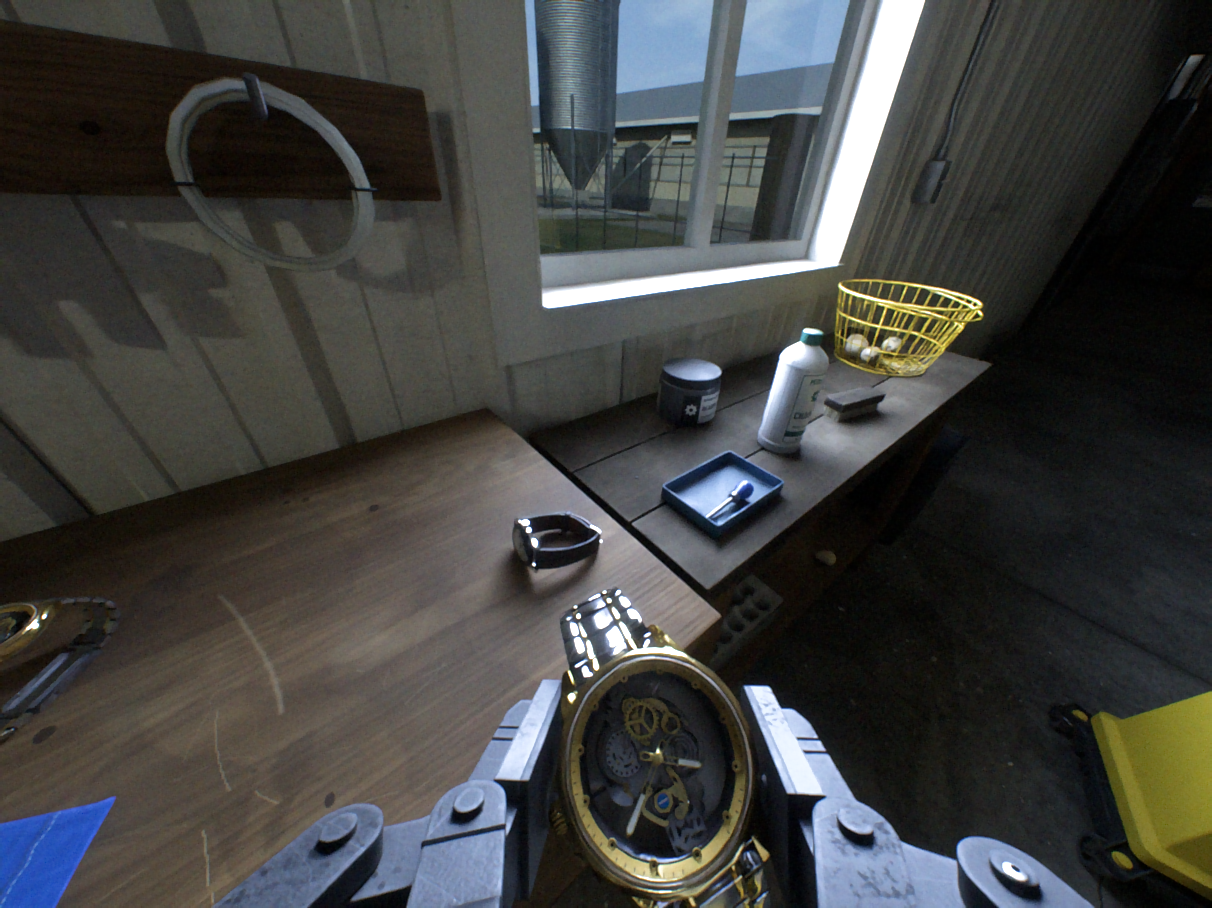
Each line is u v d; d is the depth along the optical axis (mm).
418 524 395
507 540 384
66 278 326
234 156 325
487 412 586
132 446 393
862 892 54
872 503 1595
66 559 340
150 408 391
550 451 635
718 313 853
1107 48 1753
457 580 343
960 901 57
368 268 450
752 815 82
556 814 84
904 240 1352
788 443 648
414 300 494
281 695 263
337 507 409
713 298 819
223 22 318
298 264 342
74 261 325
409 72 398
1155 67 2641
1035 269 3200
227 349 407
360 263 444
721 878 79
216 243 363
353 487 435
